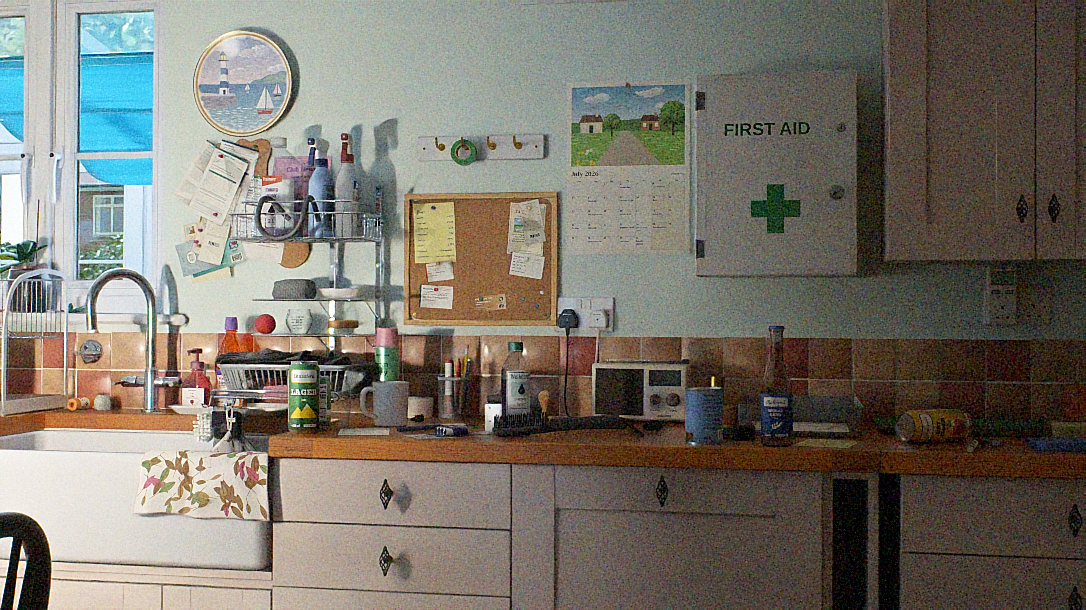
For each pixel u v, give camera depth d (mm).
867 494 2520
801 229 2959
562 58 3223
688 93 3159
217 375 3282
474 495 2608
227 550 2690
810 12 3108
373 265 3311
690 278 3156
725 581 2518
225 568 2699
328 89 3340
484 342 3245
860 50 3085
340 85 3334
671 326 3164
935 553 2450
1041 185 2766
